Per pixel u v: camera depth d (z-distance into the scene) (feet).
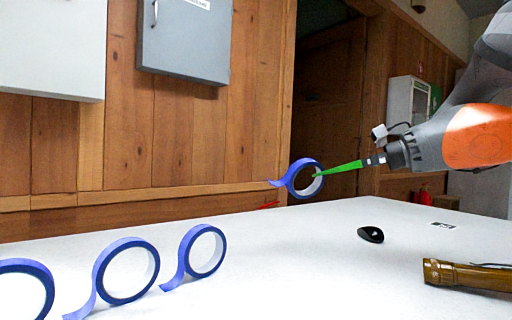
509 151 1.590
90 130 2.979
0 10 2.137
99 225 3.087
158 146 3.465
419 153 1.762
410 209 4.070
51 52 2.353
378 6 6.772
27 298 1.382
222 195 4.128
